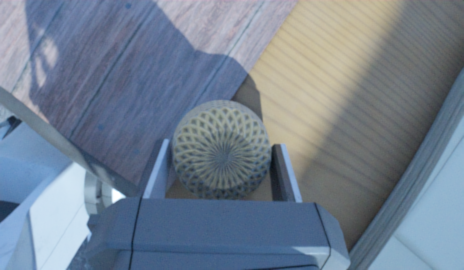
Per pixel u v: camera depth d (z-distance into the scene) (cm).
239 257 10.6
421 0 21.7
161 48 21.2
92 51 21.0
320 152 22.7
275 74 22.0
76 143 21.7
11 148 26.4
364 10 21.7
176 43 21.2
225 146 16.5
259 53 21.5
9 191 26.3
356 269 21.4
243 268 10.3
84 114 21.5
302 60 21.9
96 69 21.2
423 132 22.9
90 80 21.2
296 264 10.5
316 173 22.9
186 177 16.6
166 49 21.2
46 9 20.5
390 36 22.0
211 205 12.1
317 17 21.6
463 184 19.9
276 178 16.3
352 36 21.9
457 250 20.5
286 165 16.4
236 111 16.6
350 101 22.4
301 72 22.0
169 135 21.9
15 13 20.4
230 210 12.0
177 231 11.0
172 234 10.9
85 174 29.7
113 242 10.5
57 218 24.6
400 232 20.1
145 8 20.9
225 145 16.5
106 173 22.3
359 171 23.0
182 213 11.7
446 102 22.2
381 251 20.2
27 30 20.6
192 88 21.6
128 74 21.3
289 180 15.2
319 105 22.3
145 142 21.9
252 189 17.4
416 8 21.8
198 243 10.7
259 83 22.0
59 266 25.4
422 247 20.3
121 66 21.2
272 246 10.8
